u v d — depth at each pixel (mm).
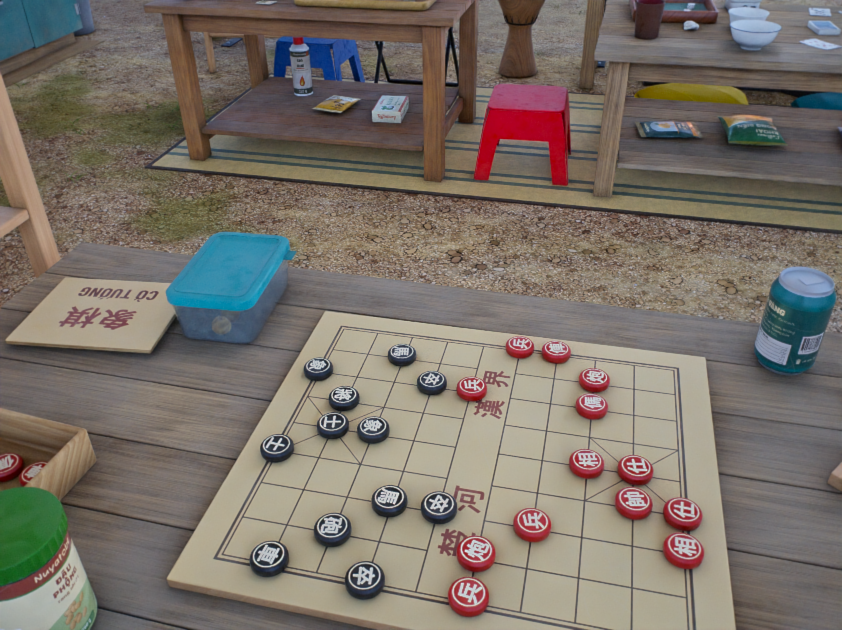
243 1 2409
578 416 863
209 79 3462
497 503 761
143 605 689
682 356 949
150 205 2420
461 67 2826
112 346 988
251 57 3012
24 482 791
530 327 1029
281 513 756
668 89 2926
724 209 2310
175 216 2354
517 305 1072
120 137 2901
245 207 2395
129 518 772
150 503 787
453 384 914
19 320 1065
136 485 808
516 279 2017
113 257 1205
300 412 878
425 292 1104
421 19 2207
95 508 783
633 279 2006
